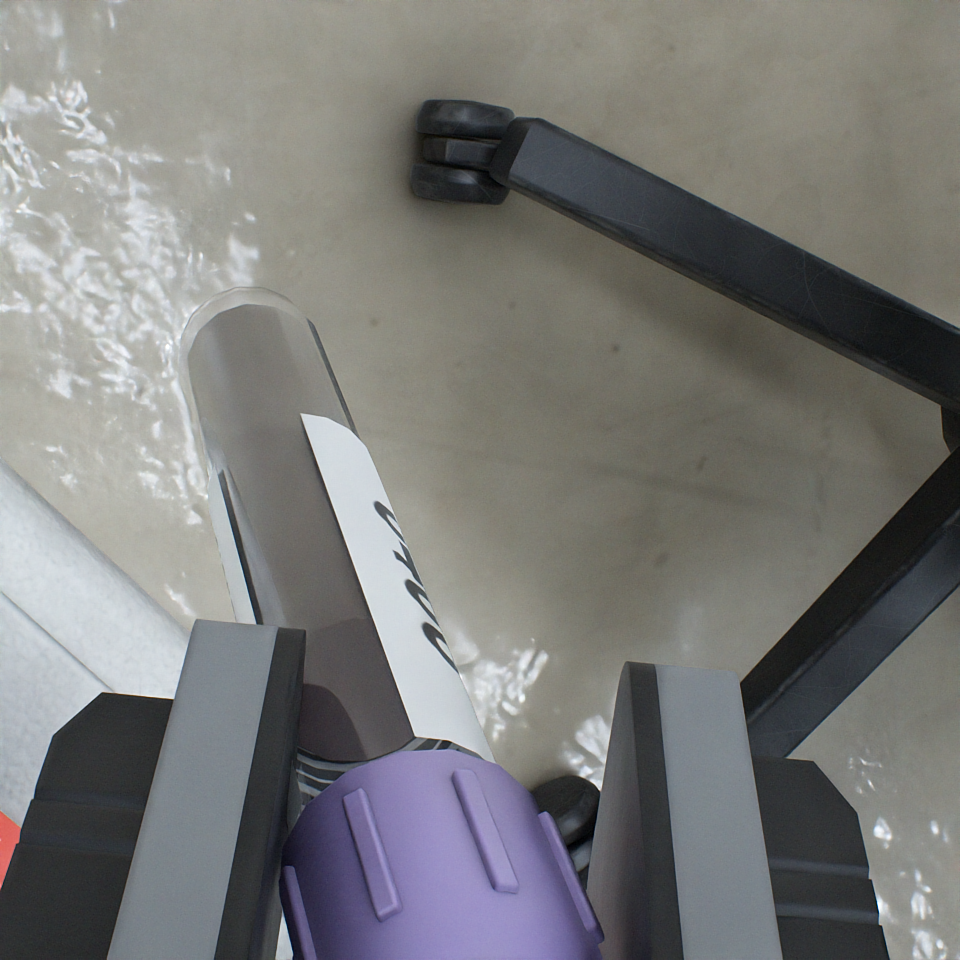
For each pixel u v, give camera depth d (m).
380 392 1.104
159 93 1.038
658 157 1.138
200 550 1.084
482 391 1.124
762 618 1.209
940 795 1.274
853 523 1.220
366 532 0.153
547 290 1.128
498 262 1.116
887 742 1.253
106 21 1.023
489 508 1.137
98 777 0.124
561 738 1.175
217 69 1.046
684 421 1.170
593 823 1.137
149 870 0.110
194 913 0.108
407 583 0.149
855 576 1.115
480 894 0.114
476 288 1.114
